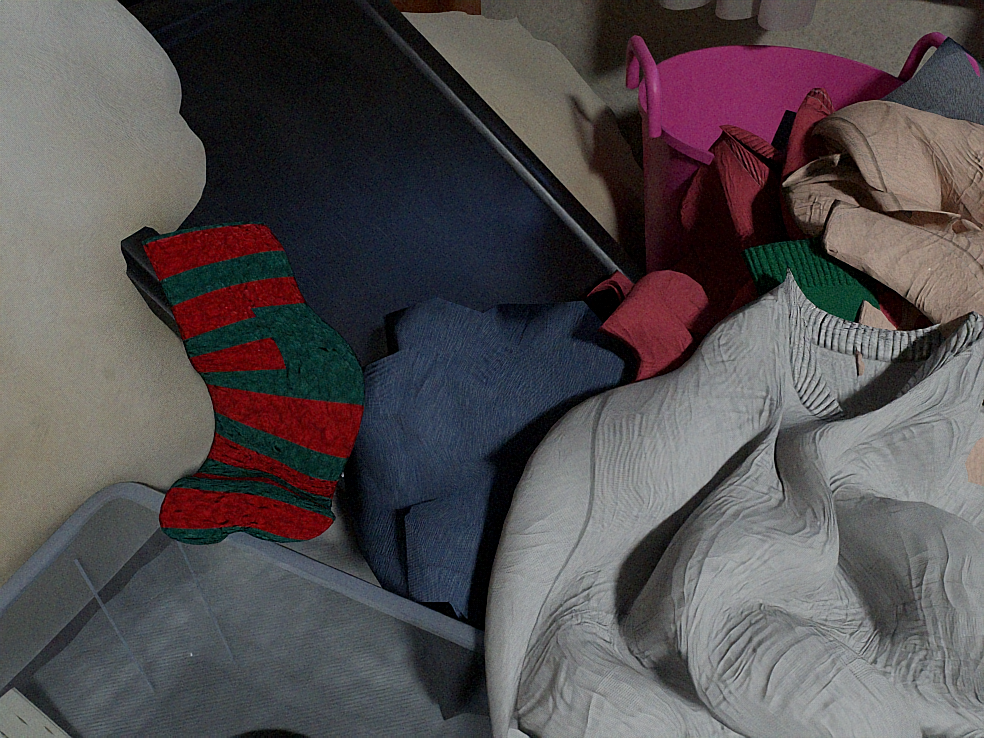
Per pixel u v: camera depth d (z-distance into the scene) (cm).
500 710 37.7
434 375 56.5
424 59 72.5
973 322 42.8
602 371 53.3
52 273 46.3
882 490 43.4
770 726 32.0
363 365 57.2
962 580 33.4
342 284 58.8
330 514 48.0
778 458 40.7
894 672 36.6
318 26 67.6
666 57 107.5
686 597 34.9
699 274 75.0
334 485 52.4
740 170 64.2
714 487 41.7
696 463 41.4
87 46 50.3
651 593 37.7
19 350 44.7
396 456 54.1
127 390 50.1
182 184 53.0
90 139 48.3
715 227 69.8
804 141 60.2
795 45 97.0
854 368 46.5
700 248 73.5
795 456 39.1
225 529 44.3
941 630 34.2
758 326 45.1
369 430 52.4
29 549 47.2
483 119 73.8
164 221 51.9
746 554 35.7
